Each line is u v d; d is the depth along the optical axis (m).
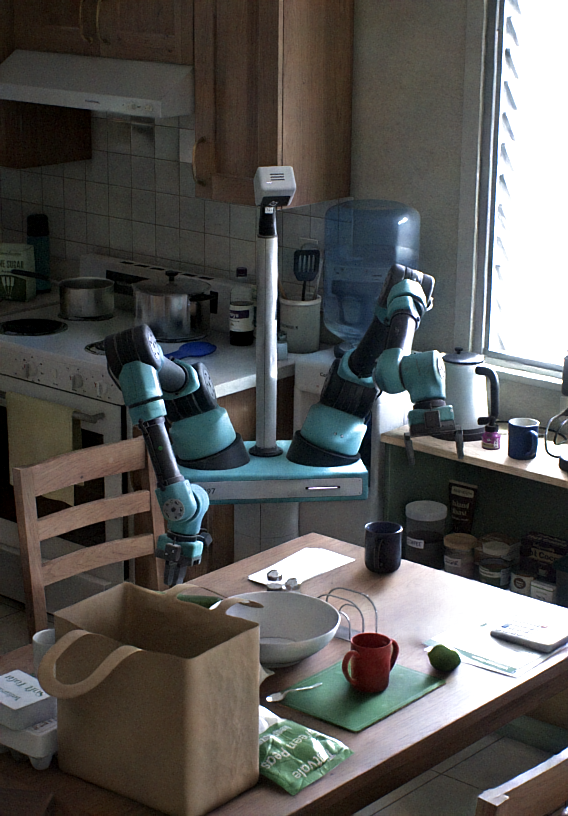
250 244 5.532
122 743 3.012
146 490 4.383
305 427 4.570
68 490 5.289
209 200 5.605
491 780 4.662
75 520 4.254
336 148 5.145
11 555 5.603
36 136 5.714
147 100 5.058
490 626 3.746
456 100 4.921
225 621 3.052
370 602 3.875
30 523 4.142
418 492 5.058
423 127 5.014
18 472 4.112
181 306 5.393
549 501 4.986
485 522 5.151
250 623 3.019
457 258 5.019
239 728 3.009
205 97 5.089
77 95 5.241
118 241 5.917
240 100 5.006
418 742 3.248
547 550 4.910
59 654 2.908
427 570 4.059
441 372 3.821
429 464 5.071
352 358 4.465
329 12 5.001
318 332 5.297
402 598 3.898
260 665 3.386
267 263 4.477
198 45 5.063
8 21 5.562
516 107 4.817
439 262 5.080
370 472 4.981
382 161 5.135
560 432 4.935
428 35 4.935
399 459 4.954
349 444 4.544
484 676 3.516
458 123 4.933
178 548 4.076
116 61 5.283
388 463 4.926
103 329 5.589
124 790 3.031
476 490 5.060
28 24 5.506
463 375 4.805
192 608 3.097
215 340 5.465
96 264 5.907
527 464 4.652
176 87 5.062
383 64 5.057
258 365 4.566
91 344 5.395
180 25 5.091
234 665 2.964
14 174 6.186
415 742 3.243
